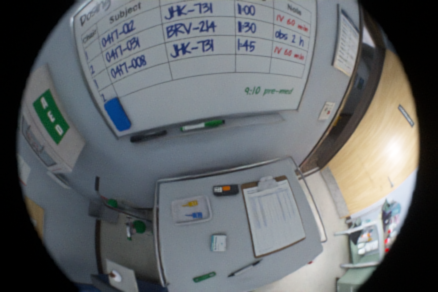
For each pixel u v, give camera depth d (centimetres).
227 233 33.7
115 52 13.8
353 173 70.7
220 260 26.6
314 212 98.2
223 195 42.5
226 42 19.4
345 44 12.7
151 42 15.8
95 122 25.4
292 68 25.1
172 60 20.6
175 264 24.6
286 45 19.8
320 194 112.1
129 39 13.1
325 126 51.8
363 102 48.8
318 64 23.7
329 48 17.7
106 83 18.3
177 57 20.3
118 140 32.6
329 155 117.4
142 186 64.5
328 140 178.3
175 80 24.5
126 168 47.5
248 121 34.9
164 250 28.1
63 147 15.1
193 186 47.1
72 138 20.2
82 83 14.4
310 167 143.7
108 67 15.6
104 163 41.4
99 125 26.9
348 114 259.6
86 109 20.6
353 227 43.6
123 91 22.1
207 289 17.7
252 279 19.8
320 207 100.0
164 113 30.6
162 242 30.3
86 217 65.1
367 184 45.7
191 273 22.5
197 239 32.3
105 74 16.5
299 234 28.1
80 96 16.6
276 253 25.7
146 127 32.6
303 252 22.7
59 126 12.9
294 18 12.8
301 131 50.4
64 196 40.2
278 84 29.2
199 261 26.3
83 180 50.0
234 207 40.4
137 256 70.5
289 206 37.2
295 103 35.4
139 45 15.3
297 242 26.4
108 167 44.3
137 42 14.6
